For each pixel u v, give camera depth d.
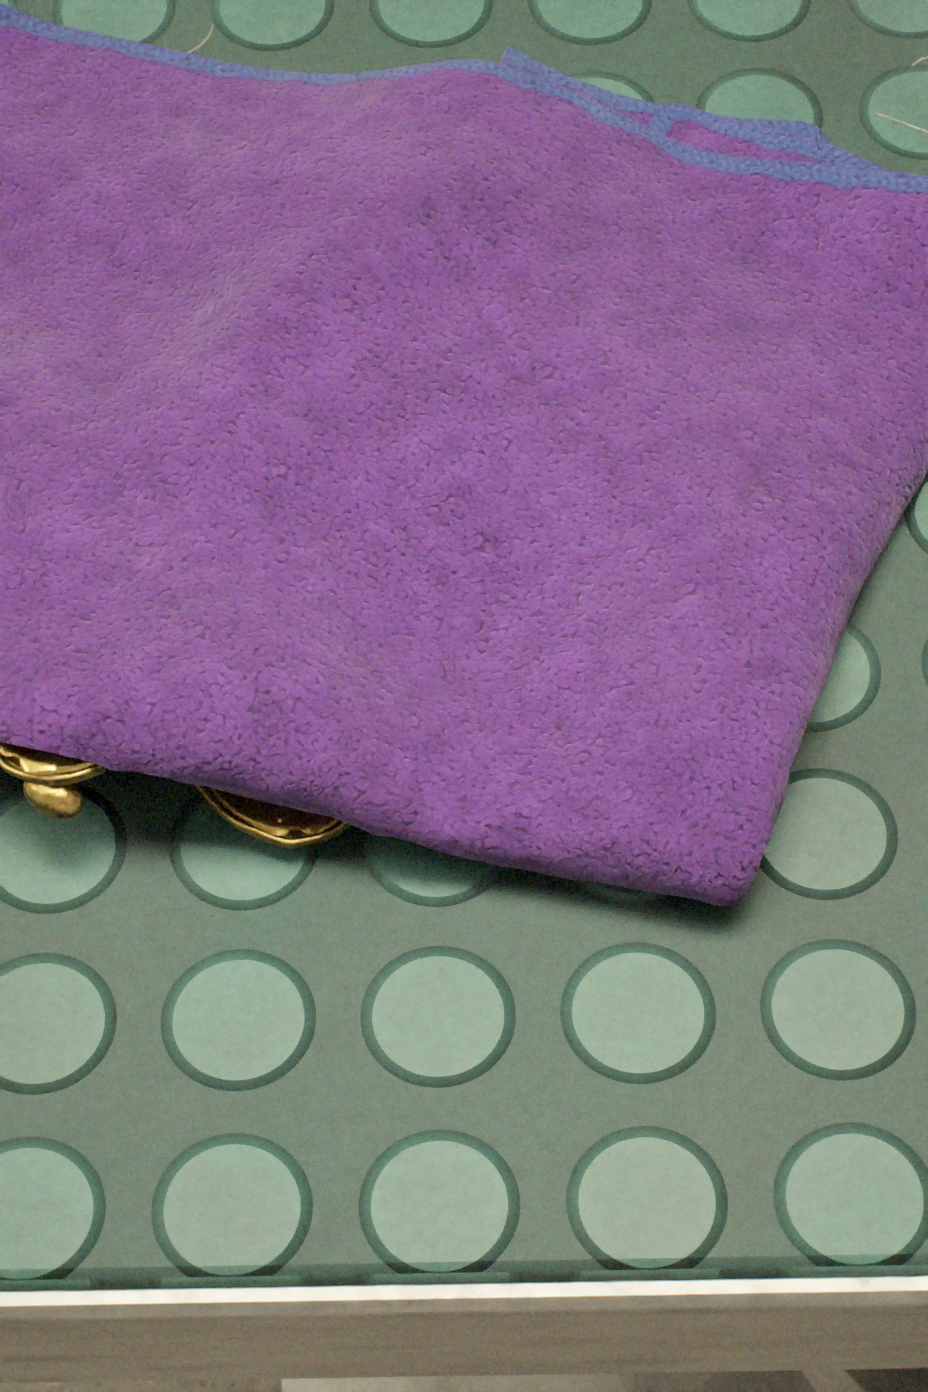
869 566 0.421
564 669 0.404
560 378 0.429
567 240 0.443
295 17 0.492
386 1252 0.374
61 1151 0.382
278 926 0.400
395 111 0.456
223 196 0.451
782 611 0.406
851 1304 0.374
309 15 0.492
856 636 0.424
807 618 0.407
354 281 0.433
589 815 0.393
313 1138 0.383
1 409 0.424
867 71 0.484
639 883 0.394
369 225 0.438
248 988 0.395
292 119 0.464
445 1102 0.385
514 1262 0.373
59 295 0.448
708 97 0.481
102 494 0.414
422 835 0.395
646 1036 0.390
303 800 0.394
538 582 0.412
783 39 0.488
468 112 0.453
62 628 0.398
